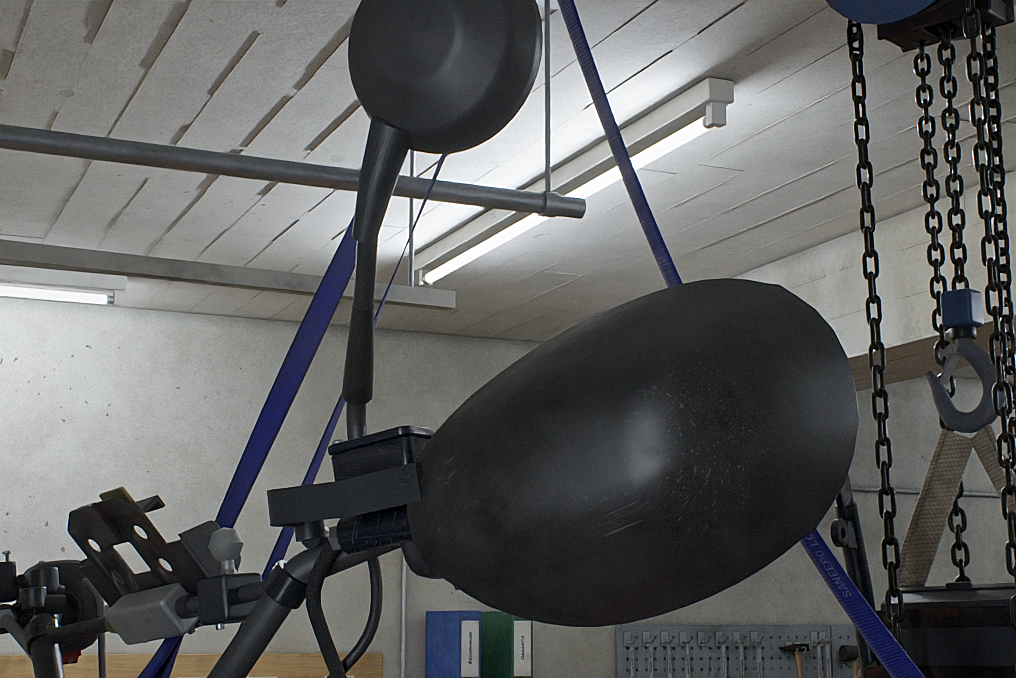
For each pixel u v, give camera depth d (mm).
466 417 892
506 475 850
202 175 3515
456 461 873
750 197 3684
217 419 5030
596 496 826
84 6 2559
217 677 1011
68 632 1198
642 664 5498
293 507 944
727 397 823
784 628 5766
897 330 3807
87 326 4908
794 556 5854
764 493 829
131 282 4603
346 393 999
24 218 3885
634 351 842
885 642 1313
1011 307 1625
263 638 1008
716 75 2873
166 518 4908
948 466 1632
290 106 3049
